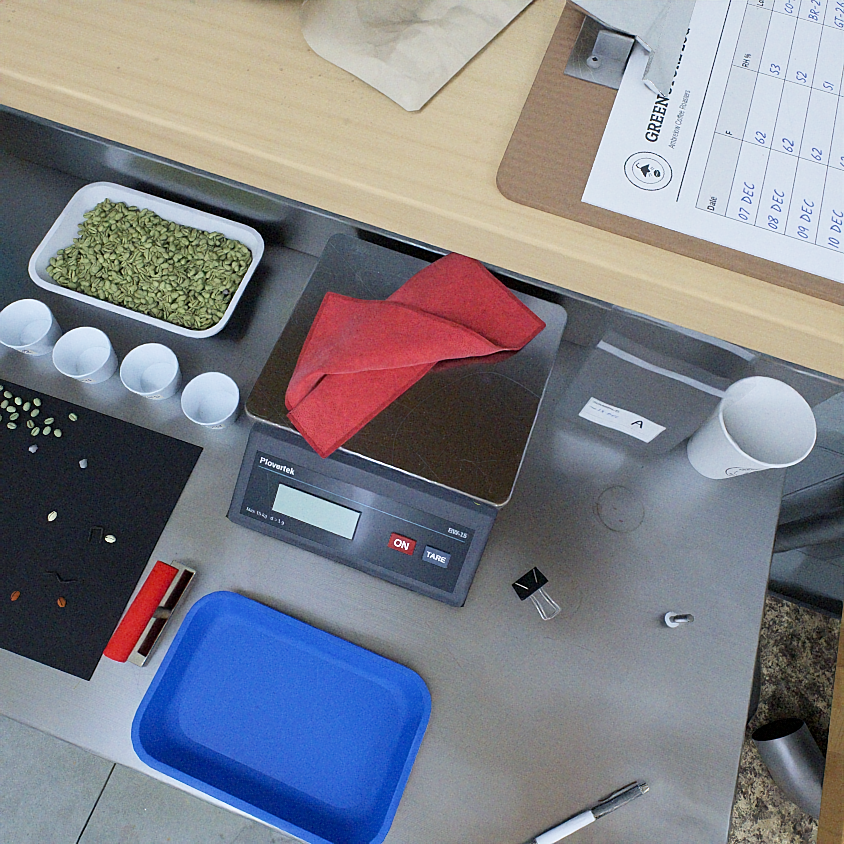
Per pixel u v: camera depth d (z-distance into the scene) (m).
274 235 0.737
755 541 0.647
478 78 0.242
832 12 0.257
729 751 0.577
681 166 0.225
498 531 0.641
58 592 0.602
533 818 0.552
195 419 0.643
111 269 0.717
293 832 0.514
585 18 0.250
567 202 0.218
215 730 0.564
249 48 0.243
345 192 0.228
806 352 0.218
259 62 0.241
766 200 0.221
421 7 0.251
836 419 0.711
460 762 0.565
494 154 0.229
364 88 0.238
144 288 0.708
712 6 0.255
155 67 0.238
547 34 0.252
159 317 0.691
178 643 0.562
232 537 0.629
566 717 0.582
